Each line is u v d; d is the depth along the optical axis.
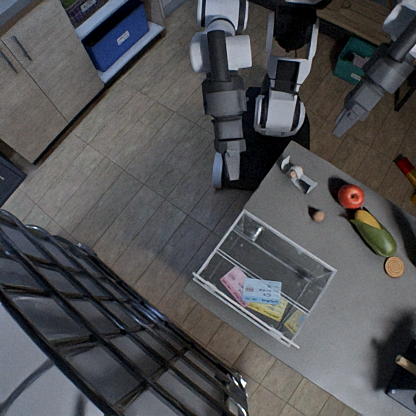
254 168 1.617
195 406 0.740
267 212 0.796
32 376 0.487
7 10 1.157
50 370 0.497
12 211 1.807
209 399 0.778
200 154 1.874
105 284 1.322
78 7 1.604
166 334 1.235
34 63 1.430
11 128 1.529
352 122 0.630
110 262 1.676
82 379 0.424
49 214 1.788
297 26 0.933
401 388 0.610
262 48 2.149
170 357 1.015
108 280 1.315
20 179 1.844
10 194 1.833
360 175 1.783
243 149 0.605
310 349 0.679
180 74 2.095
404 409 0.618
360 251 0.750
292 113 1.179
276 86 1.161
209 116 1.964
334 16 1.669
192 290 0.739
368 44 1.934
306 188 0.811
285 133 1.356
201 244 1.689
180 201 1.779
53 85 1.611
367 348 0.671
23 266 0.711
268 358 1.475
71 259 1.139
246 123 1.737
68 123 1.878
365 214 0.730
